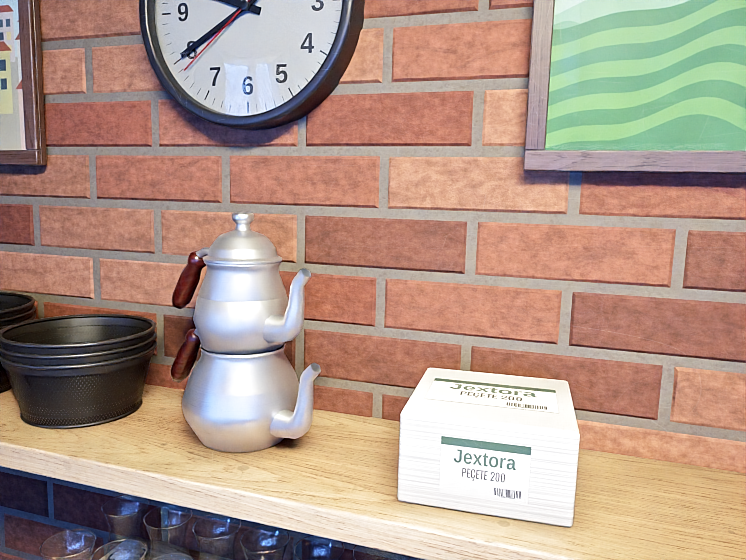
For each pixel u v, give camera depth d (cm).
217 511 58.8
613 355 67.7
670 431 66.8
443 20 69.1
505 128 68.2
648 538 51.5
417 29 70.1
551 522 52.8
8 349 69.7
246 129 77.1
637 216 65.2
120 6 82.5
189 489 59.6
